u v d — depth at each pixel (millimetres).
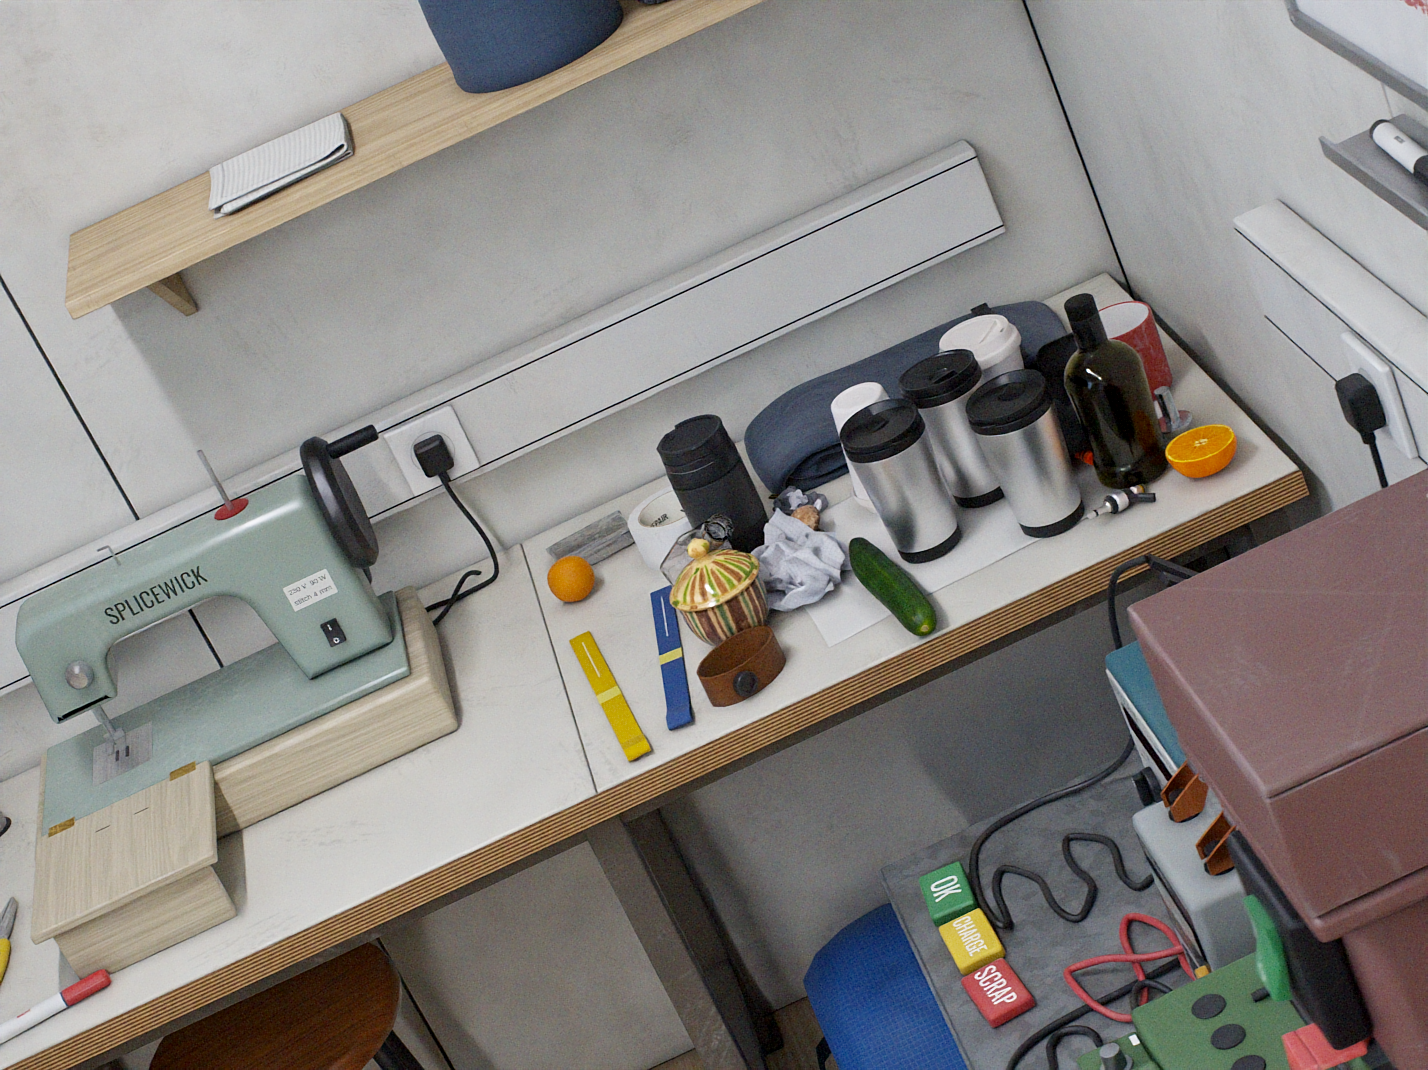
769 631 2838
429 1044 3587
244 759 2963
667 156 3178
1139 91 2813
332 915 2775
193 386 3181
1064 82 3171
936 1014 3180
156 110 3050
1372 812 971
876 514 3035
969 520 2943
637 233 3207
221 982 2777
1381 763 964
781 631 2901
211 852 2793
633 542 3205
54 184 3061
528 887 3523
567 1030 3618
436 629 3218
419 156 2878
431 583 3333
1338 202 2277
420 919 3512
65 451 3184
